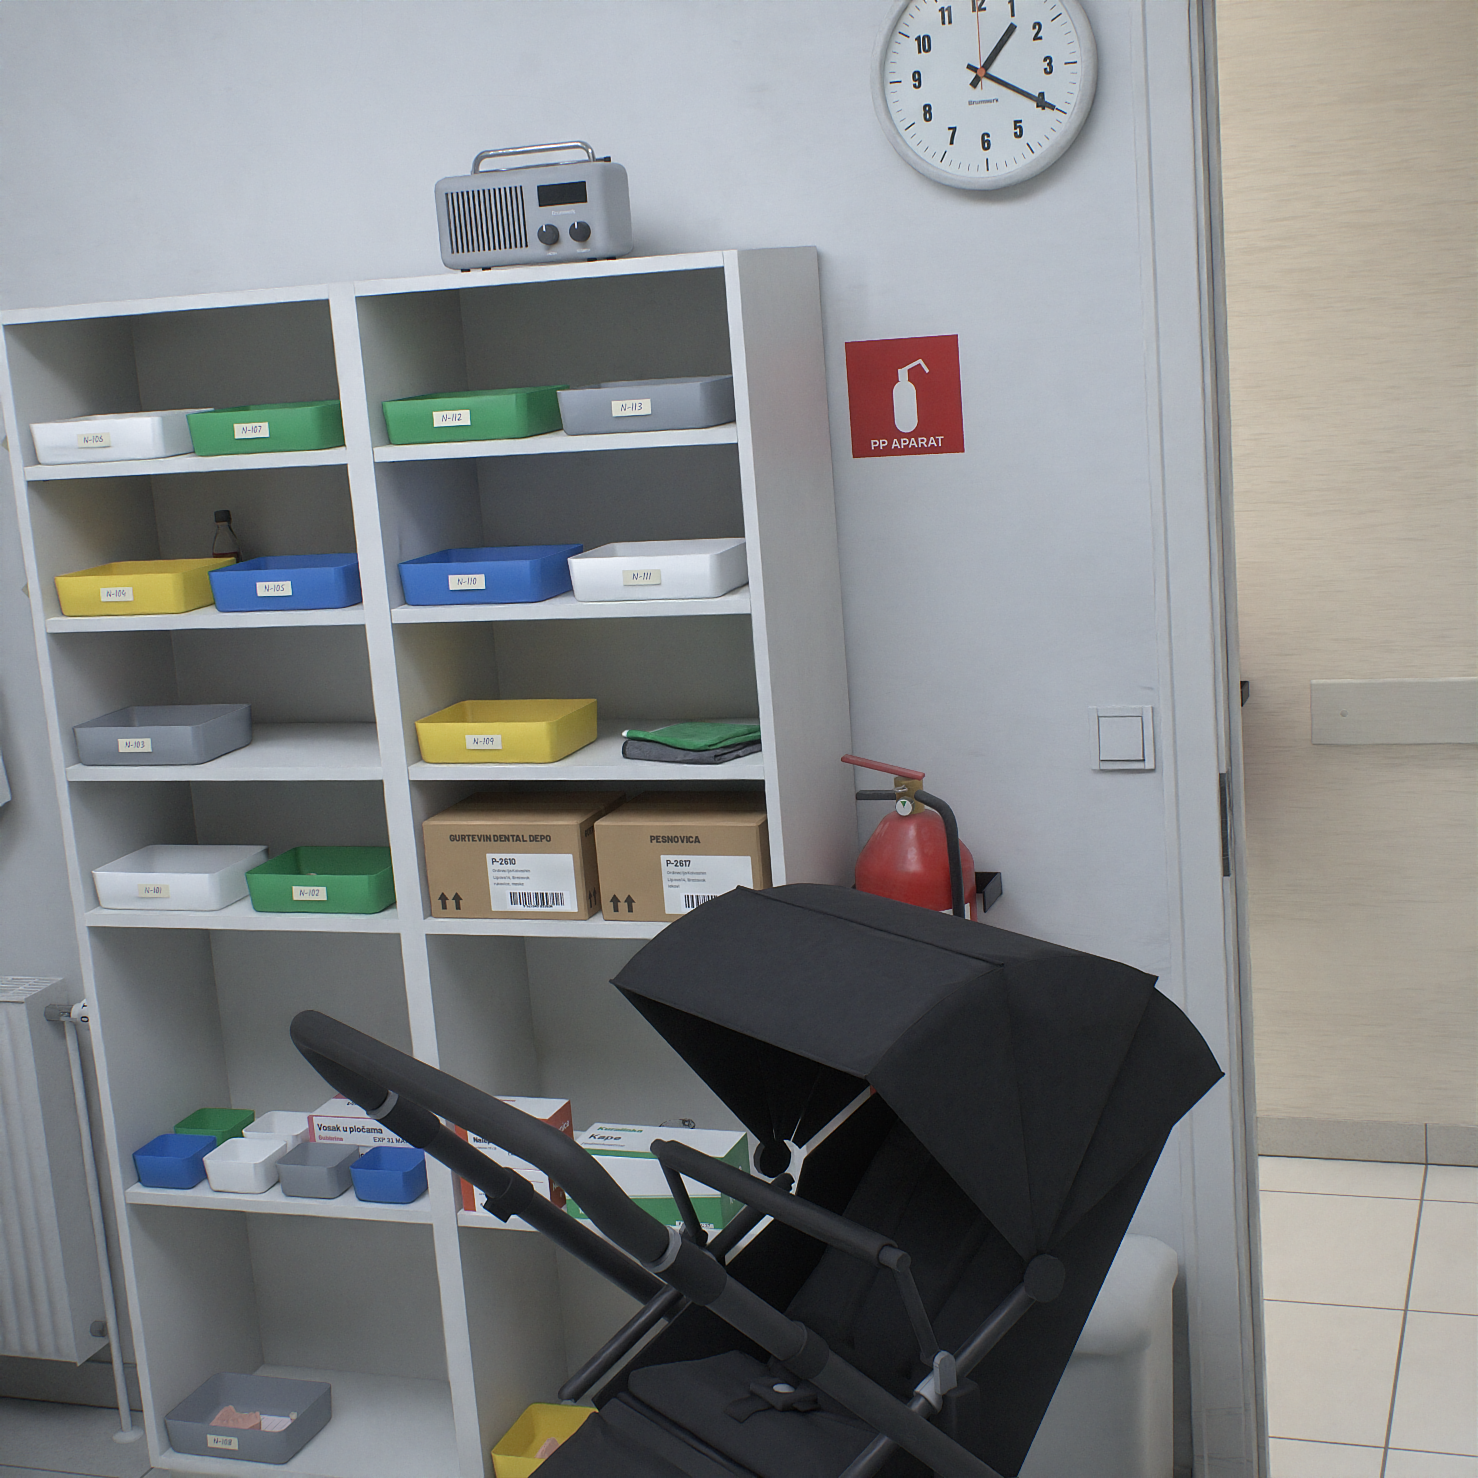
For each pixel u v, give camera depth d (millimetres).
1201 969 3009
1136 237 2851
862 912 2379
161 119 3258
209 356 3279
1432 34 3911
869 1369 2408
